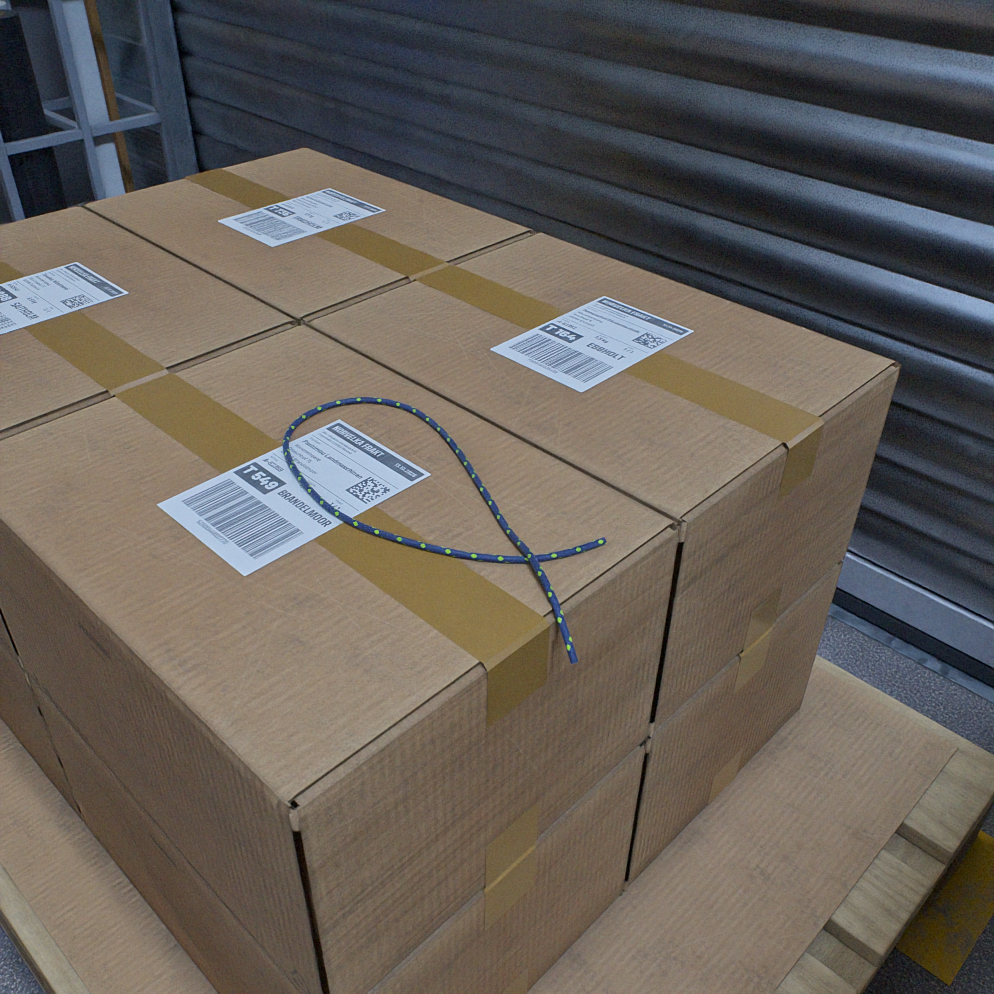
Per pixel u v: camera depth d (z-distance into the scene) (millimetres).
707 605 717
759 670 881
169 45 1988
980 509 1184
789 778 982
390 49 1562
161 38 1998
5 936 994
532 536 611
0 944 987
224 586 570
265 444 692
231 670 517
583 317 859
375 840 514
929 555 1259
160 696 526
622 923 856
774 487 712
